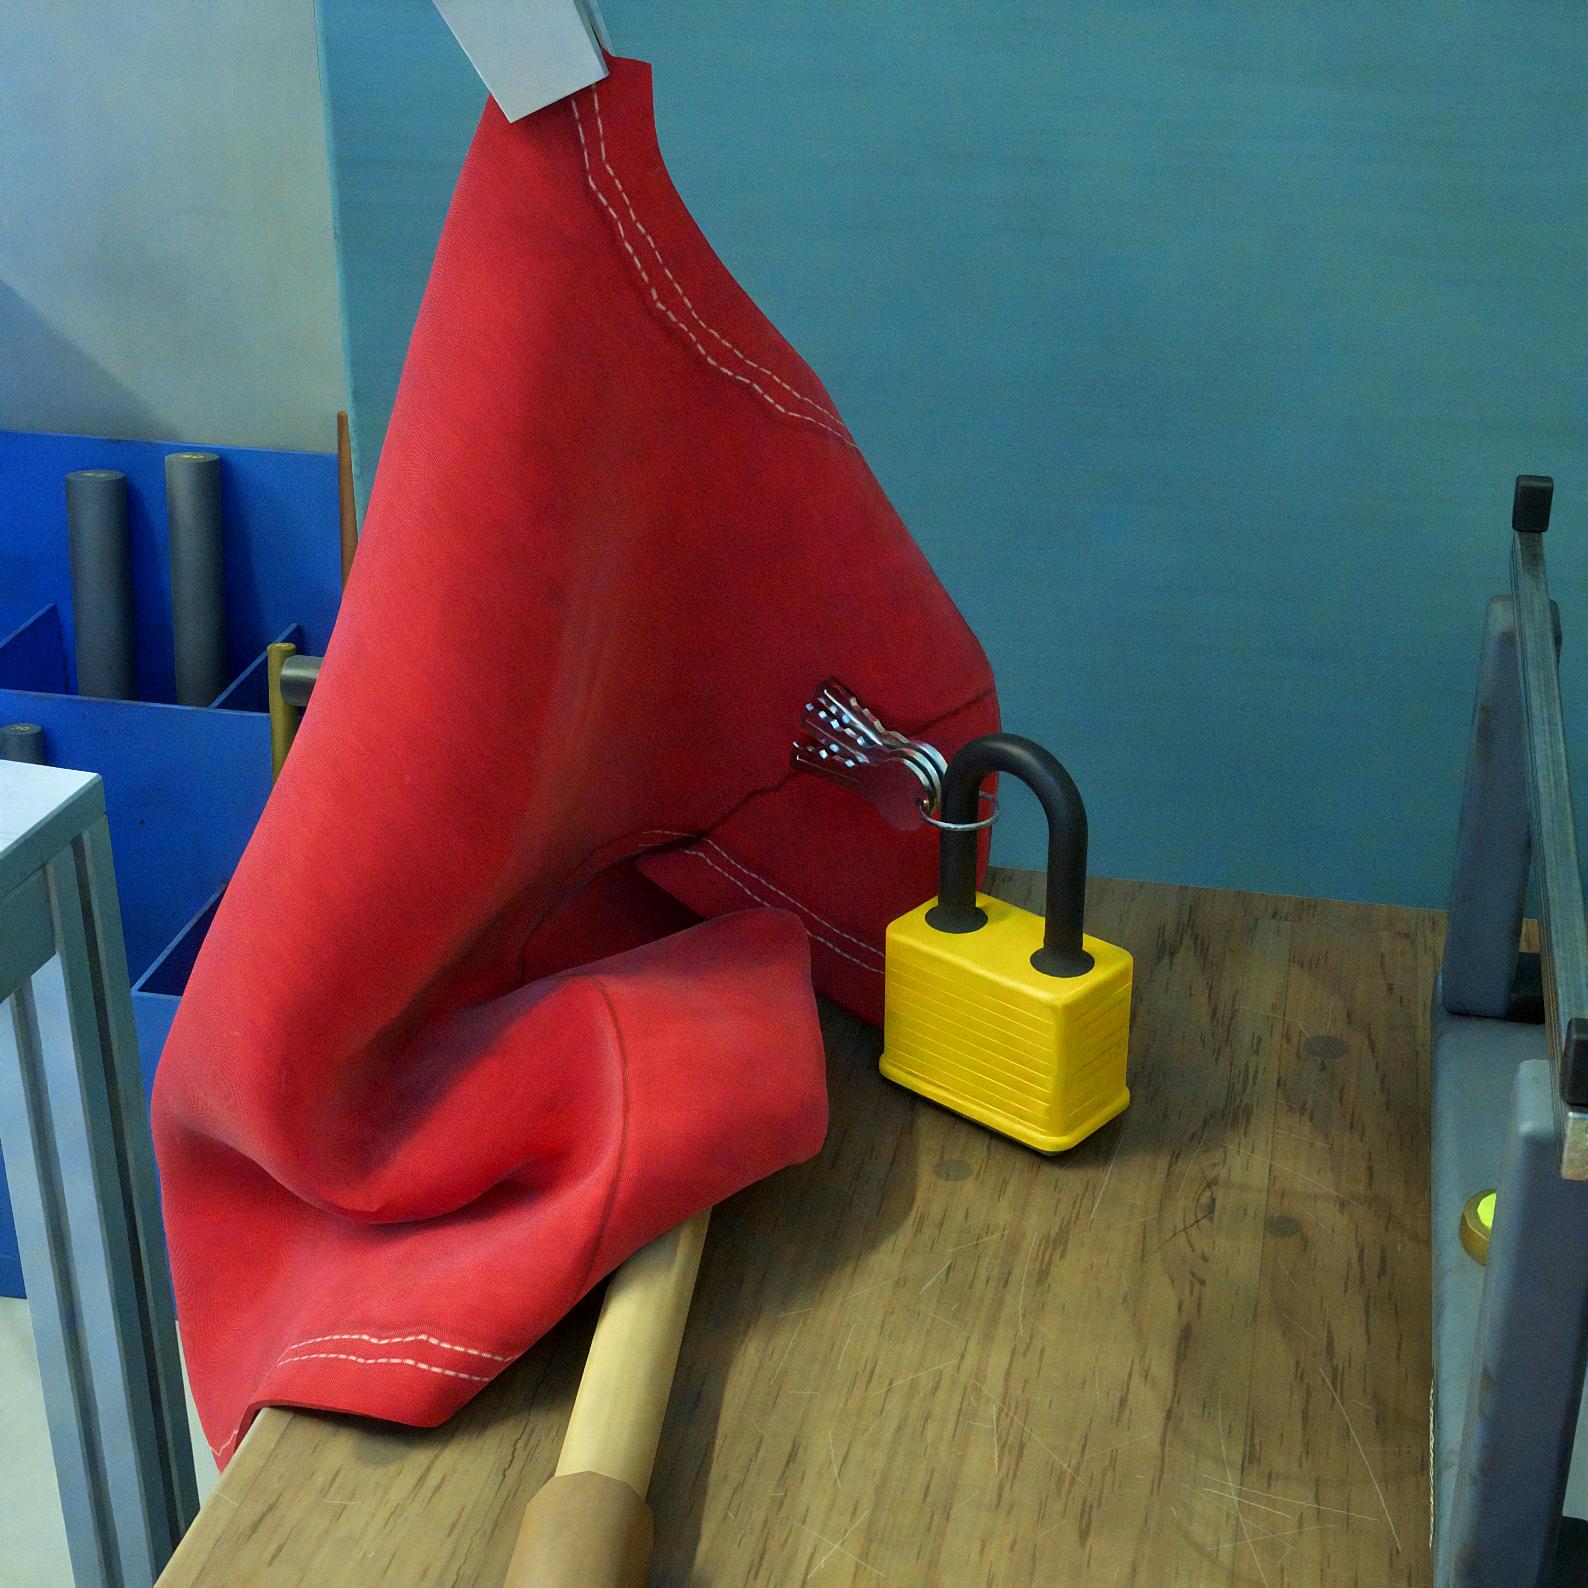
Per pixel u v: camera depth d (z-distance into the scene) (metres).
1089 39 0.868
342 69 0.927
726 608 0.627
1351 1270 0.577
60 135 1.924
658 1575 0.492
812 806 0.656
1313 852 0.980
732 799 0.669
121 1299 0.995
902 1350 0.552
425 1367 0.526
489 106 0.550
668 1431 0.529
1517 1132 0.400
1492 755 0.584
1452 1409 0.490
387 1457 0.522
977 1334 0.557
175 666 1.999
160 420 2.010
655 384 0.580
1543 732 0.494
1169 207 0.886
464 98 0.922
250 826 1.911
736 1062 0.575
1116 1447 0.524
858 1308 0.565
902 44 0.882
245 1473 0.518
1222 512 0.930
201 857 1.932
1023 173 0.892
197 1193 0.634
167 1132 0.626
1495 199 0.862
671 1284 0.544
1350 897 0.985
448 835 0.572
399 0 0.912
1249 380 0.907
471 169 0.555
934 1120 0.630
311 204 1.906
